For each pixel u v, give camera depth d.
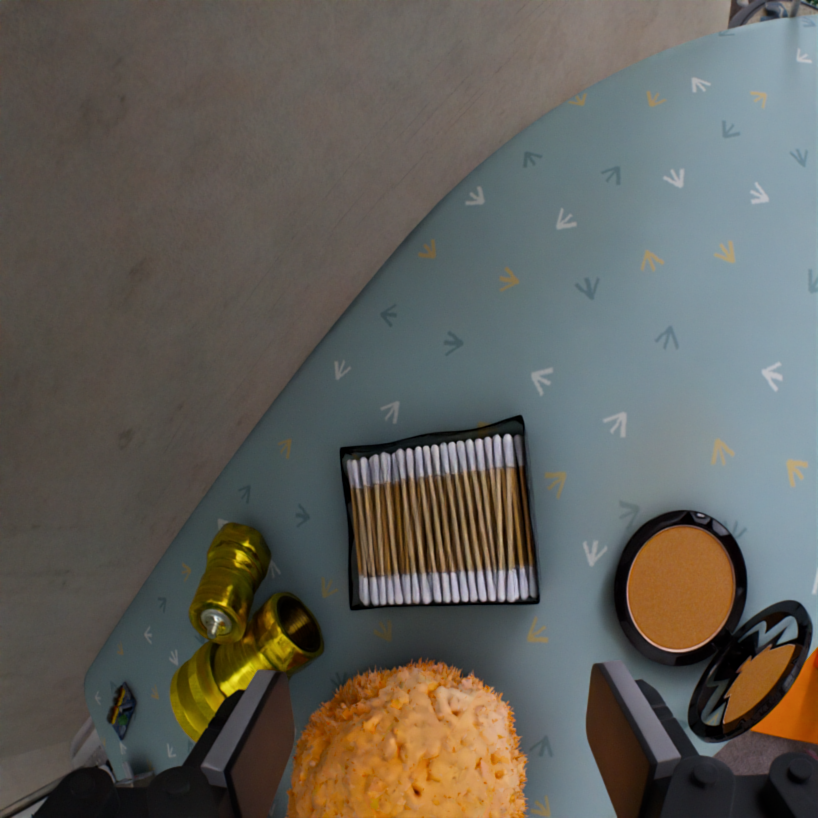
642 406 0.234
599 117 0.261
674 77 0.241
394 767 0.177
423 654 0.266
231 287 0.281
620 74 0.258
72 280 0.201
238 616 0.256
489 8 0.244
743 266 0.216
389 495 0.263
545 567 0.245
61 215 0.175
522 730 0.236
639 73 0.251
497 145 0.347
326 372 0.320
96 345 0.236
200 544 0.352
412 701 0.205
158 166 0.196
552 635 0.238
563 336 0.256
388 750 0.181
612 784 0.083
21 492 0.255
